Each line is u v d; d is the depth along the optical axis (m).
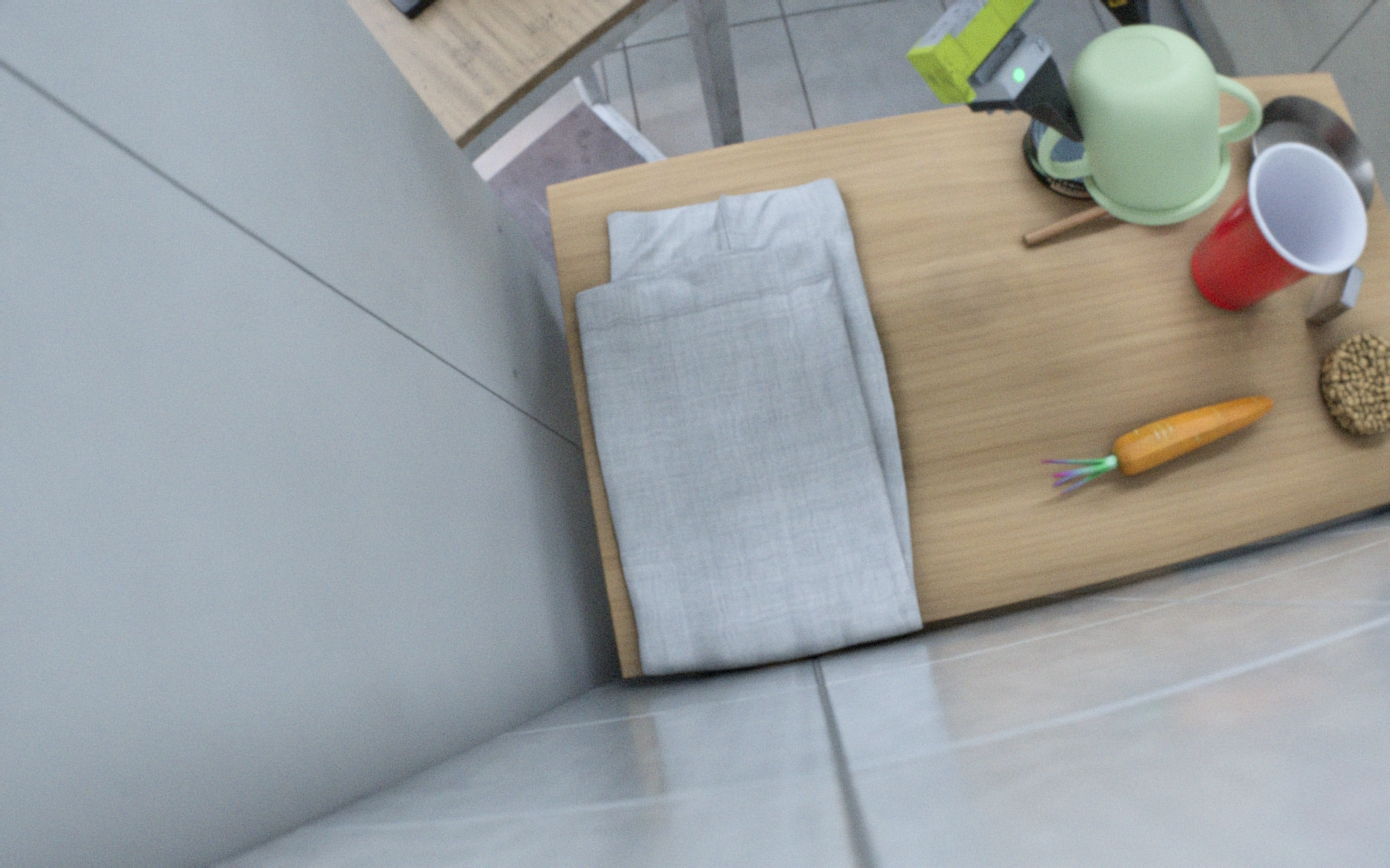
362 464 0.350
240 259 0.275
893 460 0.586
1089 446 0.584
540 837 0.201
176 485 0.222
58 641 0.162
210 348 0.250
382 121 0.431
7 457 0.156
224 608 0.234
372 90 0.421
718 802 0.212
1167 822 0.123
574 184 0.651
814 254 0.605
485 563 0.479
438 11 0.680
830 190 0.617
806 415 0.597
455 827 0.223
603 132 1.304
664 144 1.563
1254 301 0.554
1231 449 0.572
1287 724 0.153
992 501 0.584
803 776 0.227
